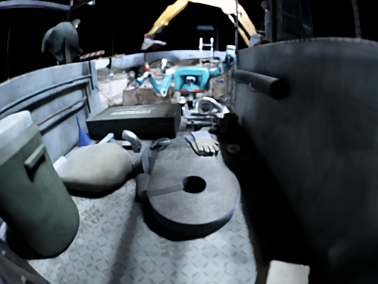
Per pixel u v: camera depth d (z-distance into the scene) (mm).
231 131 1005
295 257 330
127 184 634
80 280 248
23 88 408
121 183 606
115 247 379
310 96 369
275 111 611
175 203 462
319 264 249
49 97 636
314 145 369
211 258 371
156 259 363
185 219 411
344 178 243
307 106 391
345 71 208
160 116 934
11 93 329
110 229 434
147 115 959
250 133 947
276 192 579
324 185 315
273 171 638
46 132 645
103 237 402
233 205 452
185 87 1817
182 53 7944
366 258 103
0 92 249
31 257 224
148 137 998
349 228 192
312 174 374
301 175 431
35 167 252
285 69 485
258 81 581
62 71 704
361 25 779
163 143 896
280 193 562
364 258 109
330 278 182
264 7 841
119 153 668
